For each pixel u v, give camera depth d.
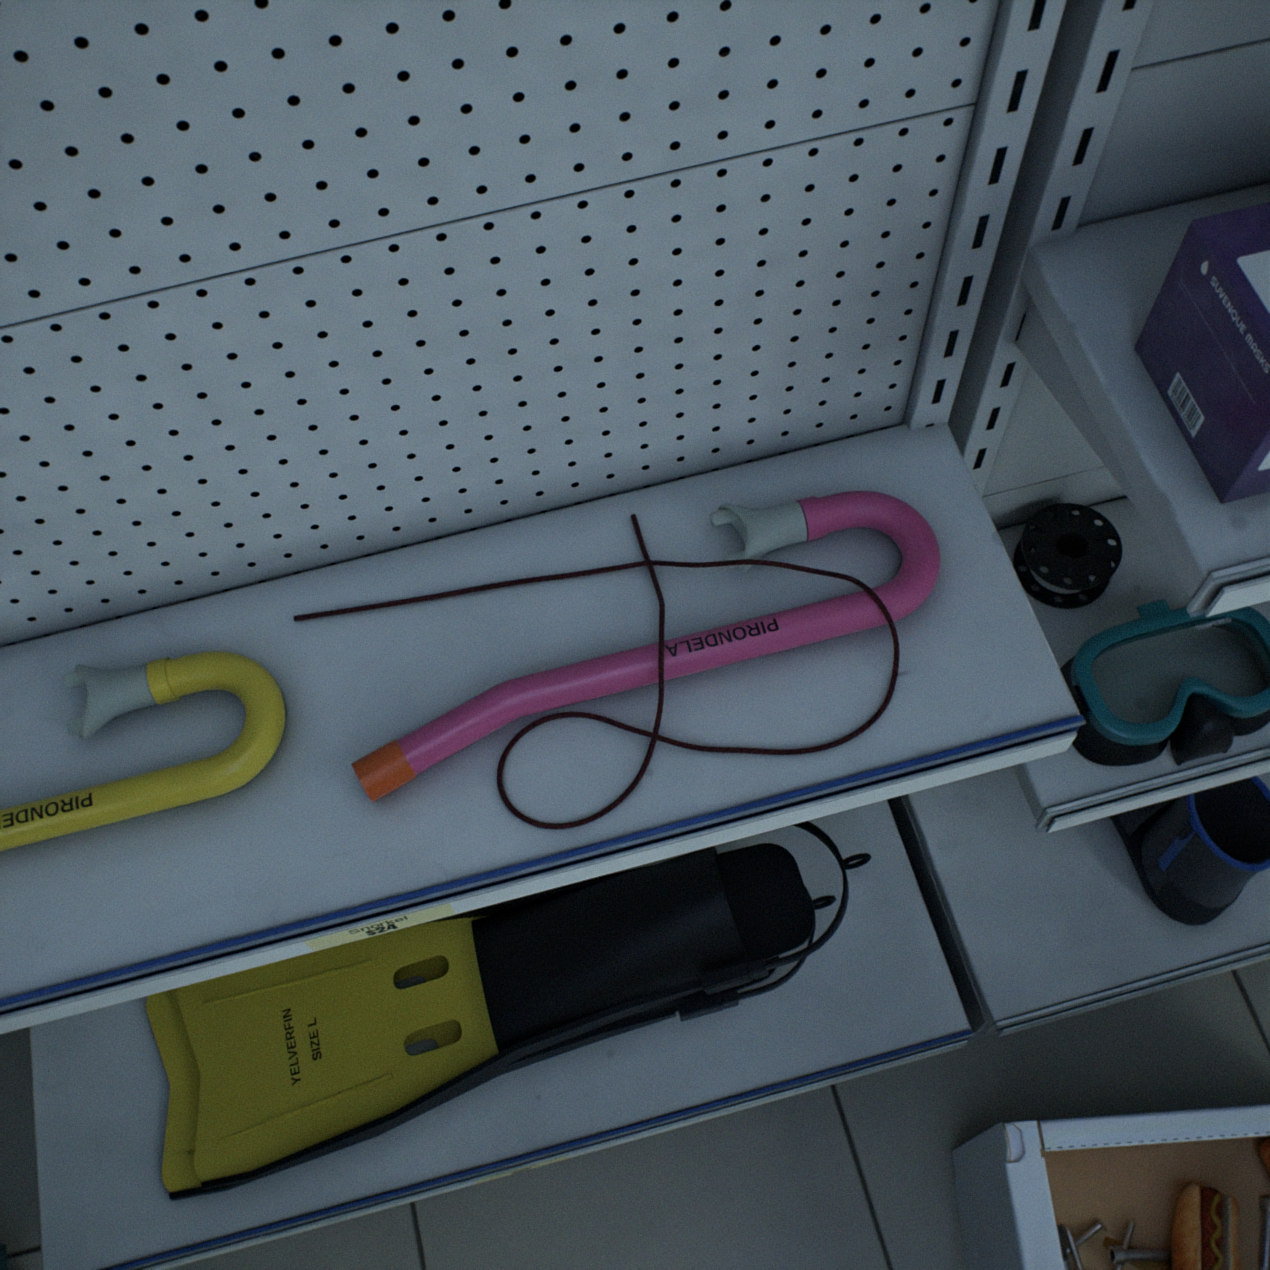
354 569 0.901
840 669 0.848
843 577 0.854
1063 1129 1.128
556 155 0.646
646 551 0.892
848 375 0.870
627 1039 1.288
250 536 0.856
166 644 0.882
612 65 0.608
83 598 0.868
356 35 0.561
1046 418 0.981
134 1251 1.222
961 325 0.836
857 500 0.875
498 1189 1.362
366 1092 1.234
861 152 0.697
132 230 0.620
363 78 0.581
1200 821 1.312
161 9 0.528
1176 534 0.698
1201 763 1.009
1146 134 0.739
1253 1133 1.119
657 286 0.748
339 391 0.756
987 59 0.663
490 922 1.265
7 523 0.782
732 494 0.913
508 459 0.855
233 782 0.815
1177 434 0.719
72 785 0.838
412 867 0.803
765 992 1.274
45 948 0.791
